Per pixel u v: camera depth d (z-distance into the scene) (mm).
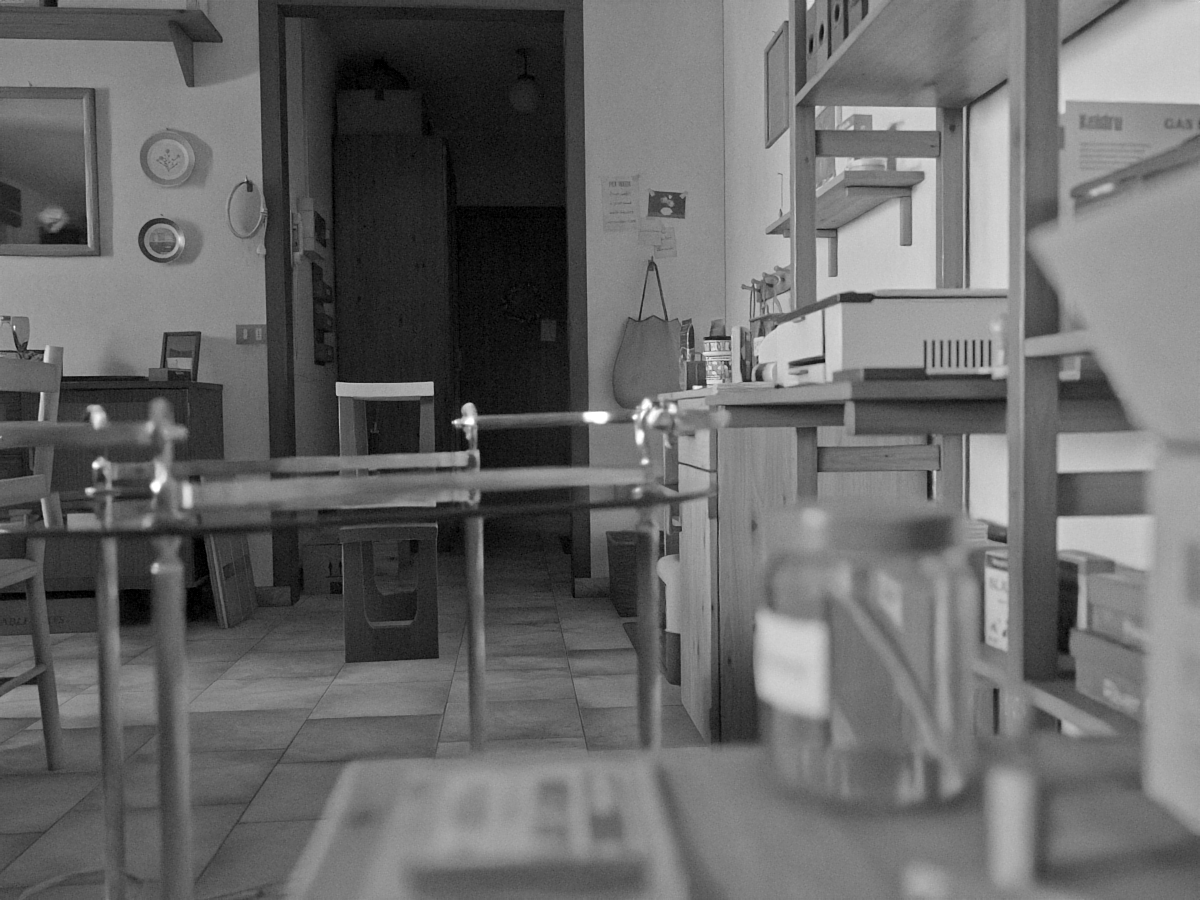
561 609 3980
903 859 338
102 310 4021
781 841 353
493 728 2481
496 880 310
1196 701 359
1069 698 1027
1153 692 388
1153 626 387
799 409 1869
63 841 1849
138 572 3631
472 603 1278
